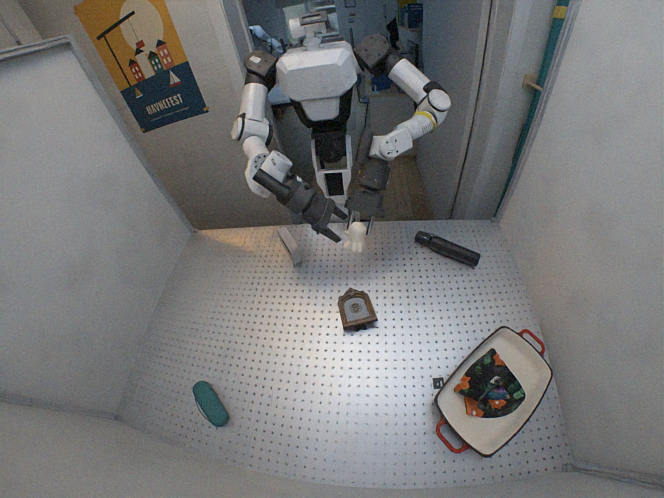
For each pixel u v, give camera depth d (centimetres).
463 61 98.9
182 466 38.3
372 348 67.5
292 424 56.2
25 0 51.3
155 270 87.7
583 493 23.8
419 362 62.6
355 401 58.5
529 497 27.6
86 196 56.8
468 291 73.6
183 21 69.0
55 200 46.9
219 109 102.0
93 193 59.2
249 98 72.9
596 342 38.0
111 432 43.1
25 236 39.2
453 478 41.7
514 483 35.8
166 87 91.5
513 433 41.5
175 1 62.6
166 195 92.1
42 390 38.8
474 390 50.8
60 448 24.3
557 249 54.1
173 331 78.4
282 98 199.0
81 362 51.3
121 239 71.2
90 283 58.1
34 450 20.3
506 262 77.5
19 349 35.6
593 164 38.7
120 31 68.4
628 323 30.5
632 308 30.0
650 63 21.8
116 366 63.5
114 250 68.1
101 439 35.8
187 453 49.2
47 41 36.0
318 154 103.0
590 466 30.6
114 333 65.1
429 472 43.9
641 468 22.0
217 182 139.0
